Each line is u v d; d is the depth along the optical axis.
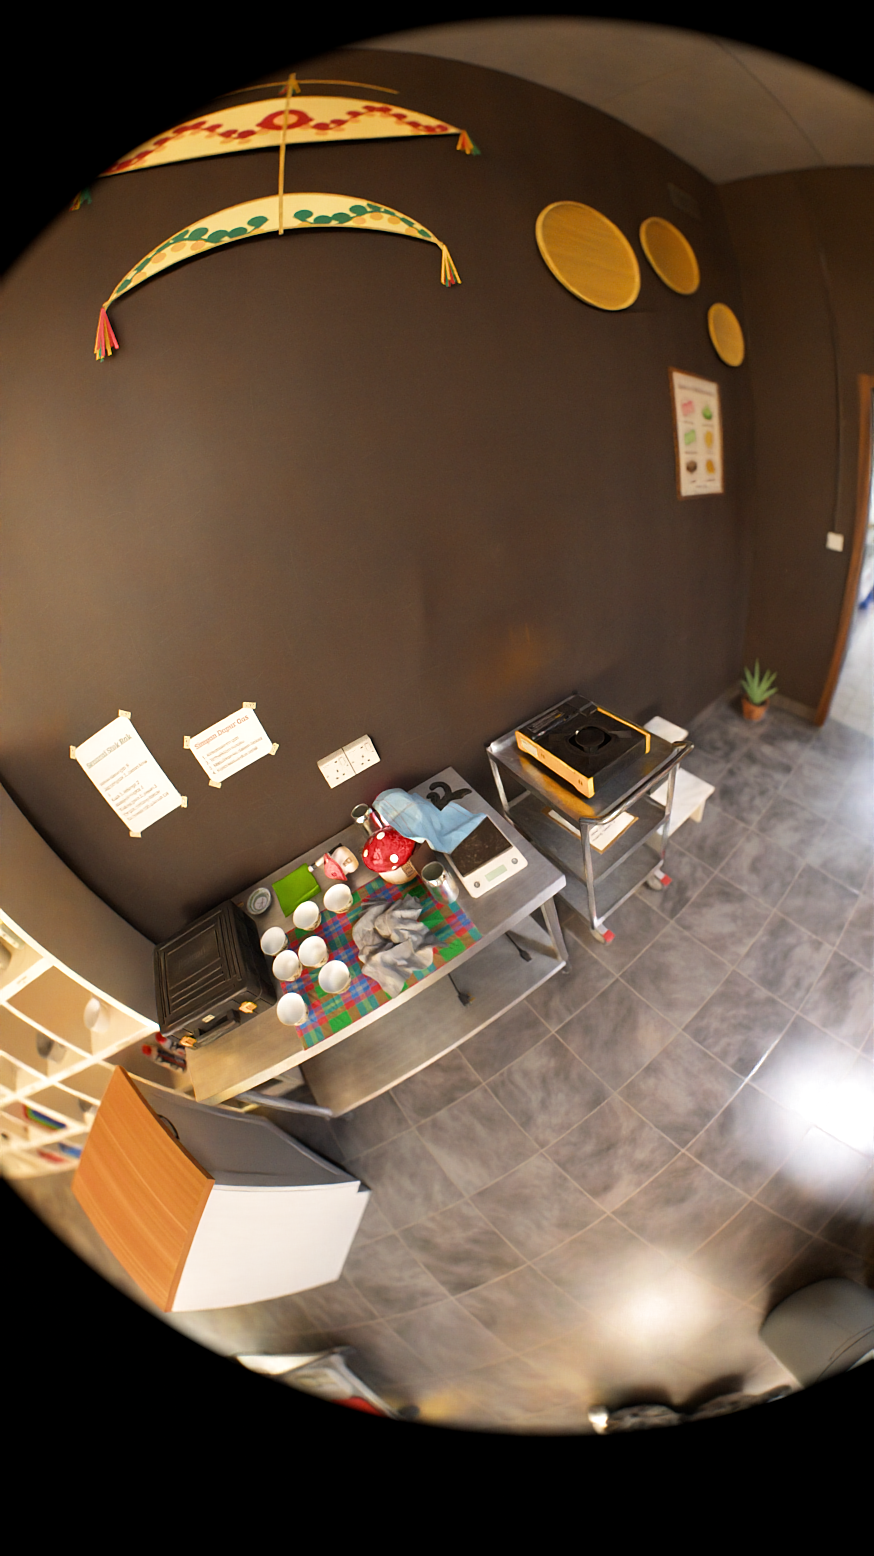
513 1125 0.944
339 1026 0.656
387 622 1.026
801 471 1.713
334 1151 0.790
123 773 0.632
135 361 0.280
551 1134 0.908
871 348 0.956
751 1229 0.453
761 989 1.227
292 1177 0.471
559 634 1.465
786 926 1.417
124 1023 0.496
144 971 0.635
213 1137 0.427
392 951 0.771
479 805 1.194
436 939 0.840
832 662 2.148
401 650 1.088
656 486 1.471
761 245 0.897
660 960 1.427
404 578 1.005
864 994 1.058
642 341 1.084
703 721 2.639
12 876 0.282
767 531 2.097
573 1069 1.112
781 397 1.525
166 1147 0.248
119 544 0.472
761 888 1.597
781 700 2.606
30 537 0.278
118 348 0.225
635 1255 0.467
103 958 0.492
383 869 0.899
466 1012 1.173
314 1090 0.880
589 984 1.391
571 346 0.948
